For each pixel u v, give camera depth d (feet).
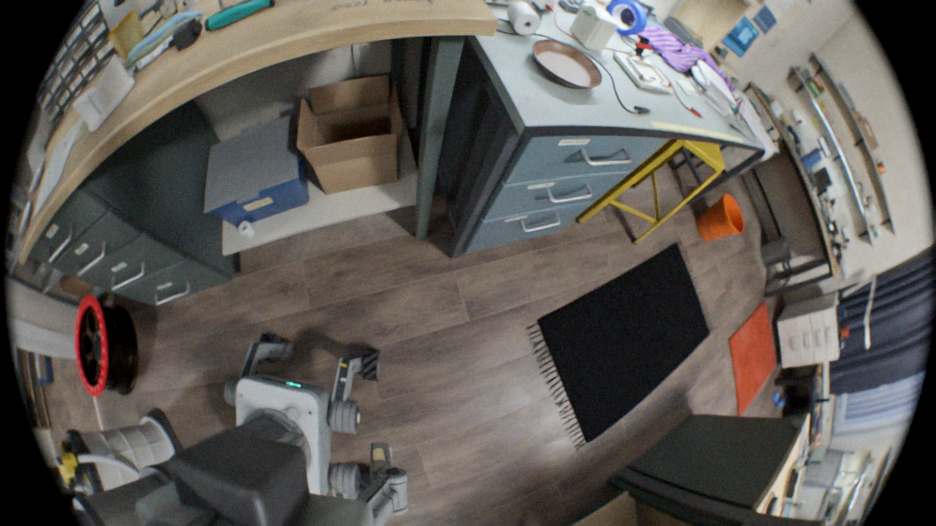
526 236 3.522
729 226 4.165
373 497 0.316
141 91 0.539
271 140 2.382
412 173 3.306
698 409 3.930
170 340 2.570
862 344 2.190
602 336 3.880
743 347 4.557
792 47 2.187
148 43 0.507
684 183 5.304
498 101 1.530
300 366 3.014
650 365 3.926
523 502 3.056
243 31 0.714
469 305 3.634
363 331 3.293
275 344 2.584
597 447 3.439
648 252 4.480
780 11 1.420
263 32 0.726
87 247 0.801
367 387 3.130
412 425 3.113
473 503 2.952
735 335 4.543
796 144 3.749
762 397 4.437
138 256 1.388
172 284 2.113
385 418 3.072
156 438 1.824
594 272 4.129
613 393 3.683
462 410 3.275
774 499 1.097
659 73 1.751
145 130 1.137
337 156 2.435
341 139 3.155
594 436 3.468
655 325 4.123
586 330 3.851
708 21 1.959
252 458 0.170
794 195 4.701
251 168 2.266
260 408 1.725
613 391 3.696
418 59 2.939
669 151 2.603
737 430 2.594
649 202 4.812
